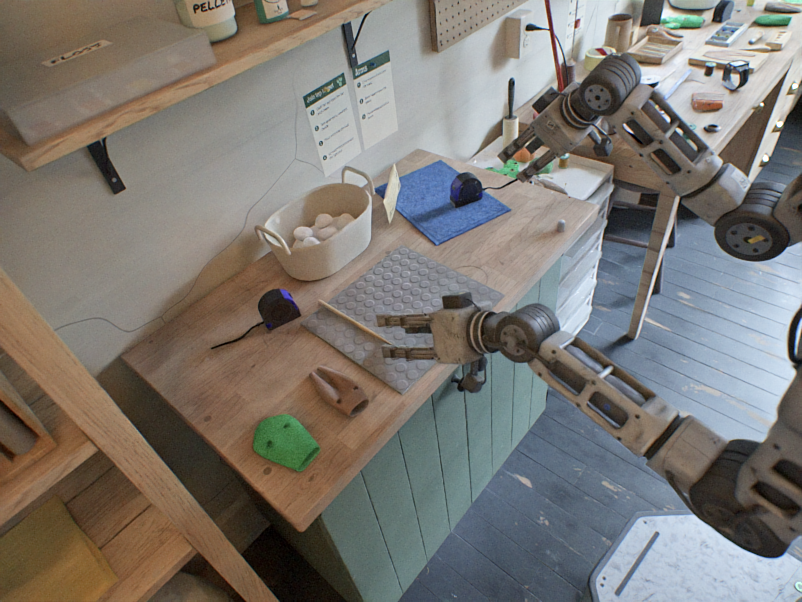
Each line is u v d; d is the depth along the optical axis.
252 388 0.942
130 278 1.020
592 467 1.651
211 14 0.801
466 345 0.790
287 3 0.948
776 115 2.220
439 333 0.809
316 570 1.533
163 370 0.998
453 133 1.618
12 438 0.599
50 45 0.786
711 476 0.590
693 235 2.348
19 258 0.865
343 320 1.028
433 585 1.468
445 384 1.073
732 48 1.906
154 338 1.063
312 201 1.210
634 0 2.175
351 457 0.821
